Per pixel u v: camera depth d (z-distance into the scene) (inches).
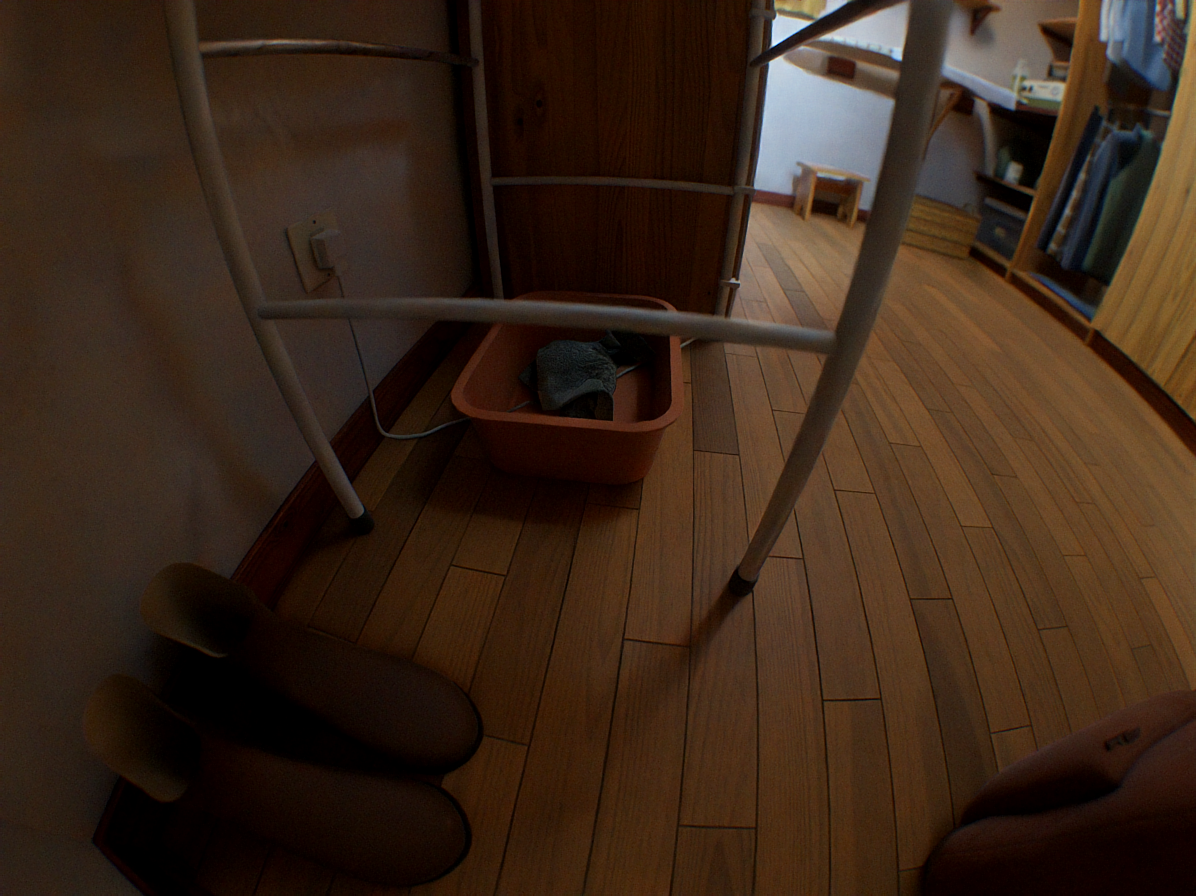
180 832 7.76
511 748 12.55
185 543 11.60
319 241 16.05
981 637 14.27
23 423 5.67
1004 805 6.88
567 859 9.75
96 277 7.36
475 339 33.61
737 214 26.82
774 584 17.48
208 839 7.97
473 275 35.13
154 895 4.52
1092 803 4.11
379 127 18.98
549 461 21.04
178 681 10.17
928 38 4.72
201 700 11.04
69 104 4.68
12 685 4.32
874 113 63.35
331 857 7.61
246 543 14.70
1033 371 33.05
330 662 11.50
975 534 18.66
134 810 6.70
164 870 5.93
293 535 17.14
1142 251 27.73
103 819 5.50
